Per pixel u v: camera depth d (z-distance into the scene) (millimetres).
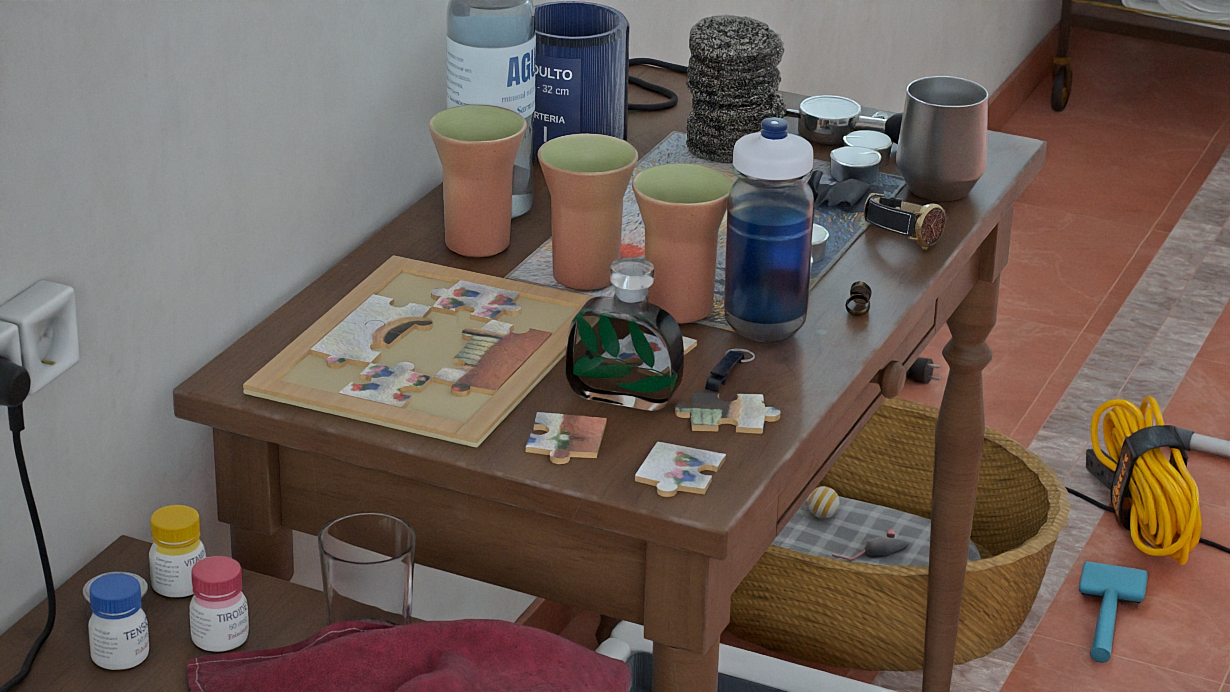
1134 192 4372
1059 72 4629
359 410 2172
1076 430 3662
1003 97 4567
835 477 3443
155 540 2106
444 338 2298
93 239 2108
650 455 2126
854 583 3057
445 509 2197
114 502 2222
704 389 2235
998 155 2684
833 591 3071
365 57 2458
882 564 3234
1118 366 3831
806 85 3631
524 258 2451
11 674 2022
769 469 2120
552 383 2239
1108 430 3527
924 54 4117
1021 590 3128
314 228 2438
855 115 2693
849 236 2503
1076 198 4346
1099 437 3646
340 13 2396
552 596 2187
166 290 2225
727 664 2913
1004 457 3310
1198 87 4785
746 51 2589
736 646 3178
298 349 2264
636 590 2148
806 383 2248
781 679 2890
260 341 2295
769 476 2111
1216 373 3818
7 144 1976
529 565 2184
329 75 2402
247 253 2336
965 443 2829
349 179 2480
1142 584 3272
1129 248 4182
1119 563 3361
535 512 2158
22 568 2116
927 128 2538
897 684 3115
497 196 2420
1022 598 3144
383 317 2320
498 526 2181
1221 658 3177
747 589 3132
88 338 2132
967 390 2807
